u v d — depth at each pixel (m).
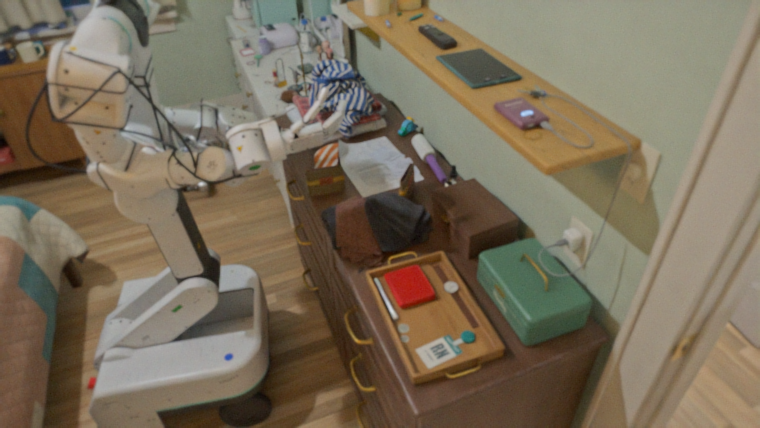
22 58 2.792
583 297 1.102
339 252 1.367
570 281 1.140
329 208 1.457
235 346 1.724
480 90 1.115
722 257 0.842
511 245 1.239
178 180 1.209
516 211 1.412
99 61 1.006
